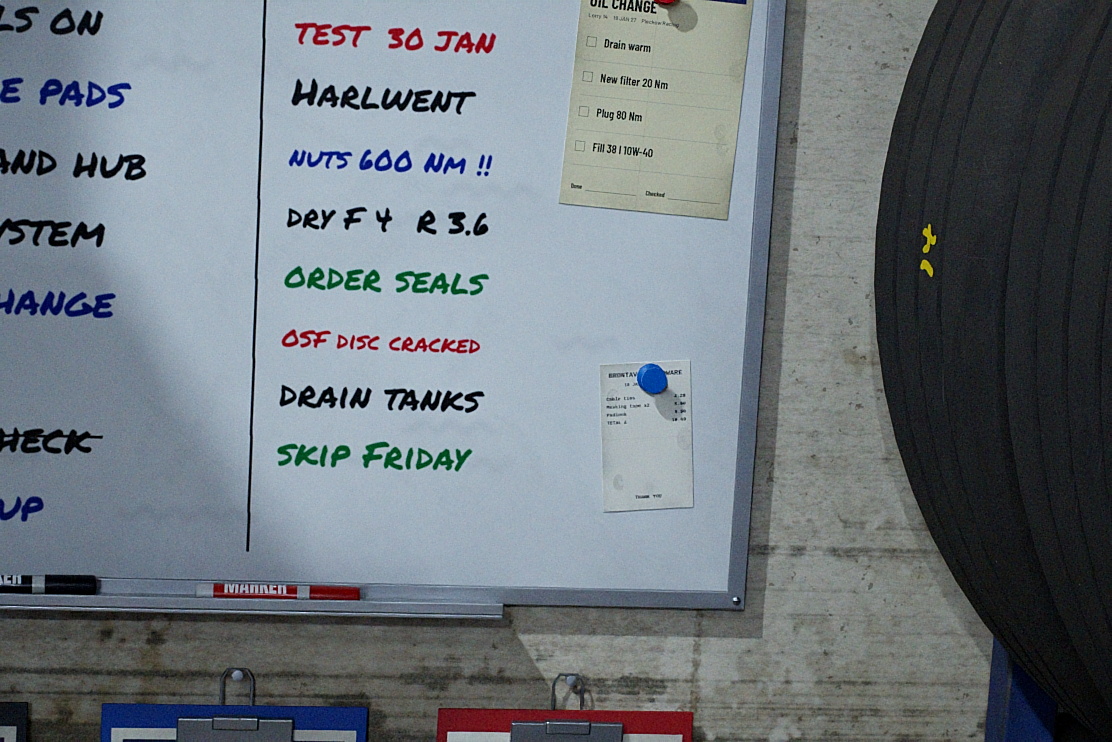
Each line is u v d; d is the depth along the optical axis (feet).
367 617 7.243
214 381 7.021
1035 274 5.542
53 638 7.117
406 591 7.180
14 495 6.986
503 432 7.166
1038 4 5.942
